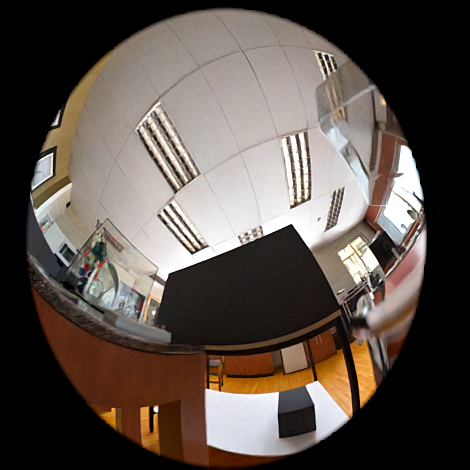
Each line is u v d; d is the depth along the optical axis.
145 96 0.518
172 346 0.192
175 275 1.053
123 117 0.578
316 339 1.143
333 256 2.192
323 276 0.422
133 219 1.649
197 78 0.528
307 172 1.348
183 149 1.152
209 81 0.572
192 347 0.245
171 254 2.338
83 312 0.054
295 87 0.514
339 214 1.764
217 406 0.400
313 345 1.121
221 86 0.624
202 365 0.236
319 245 2.478
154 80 0.411
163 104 0.664
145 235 1.929
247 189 1.501
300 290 0.458
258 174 1.356
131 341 0.113
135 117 0.654
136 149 0.936
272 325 0.424
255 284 0.620
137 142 0.881
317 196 1.529
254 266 0.705
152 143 1.008
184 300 0.784
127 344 0.102
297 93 0.564
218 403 0.446
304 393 0.216
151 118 0.782
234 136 1.038
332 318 0.281
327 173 1.220
